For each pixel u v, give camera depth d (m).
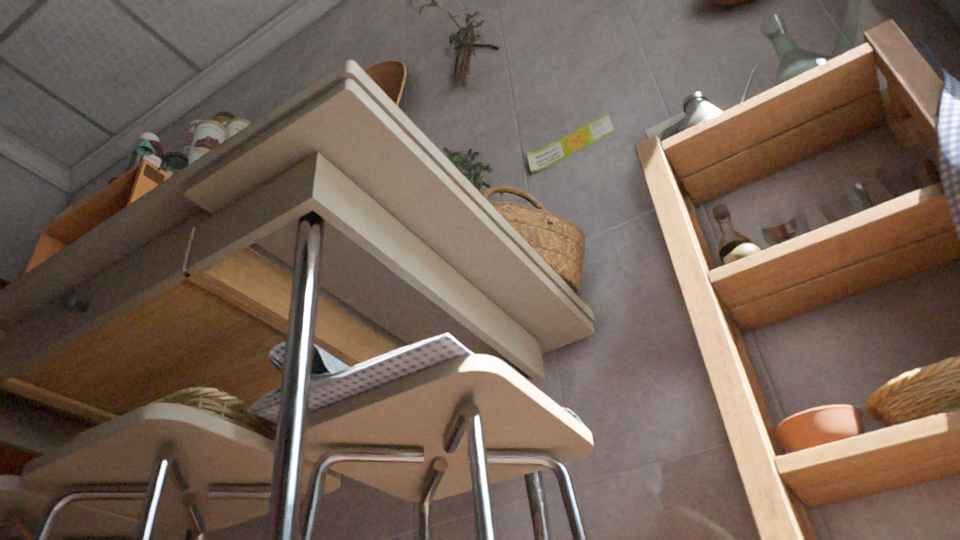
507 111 1.654
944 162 0.796
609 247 1.268
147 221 0.908
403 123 0.808
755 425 0.790
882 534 0.817
